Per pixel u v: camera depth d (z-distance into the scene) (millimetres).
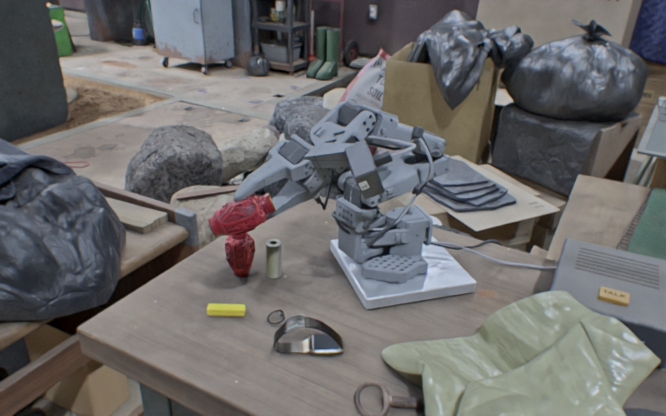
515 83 2277
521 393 529
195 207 2184
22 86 3599
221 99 4460
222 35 5111
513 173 2383
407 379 602
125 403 1485
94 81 4818
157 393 710
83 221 1148
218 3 4967
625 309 632
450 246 786
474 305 722
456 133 2457
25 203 1167
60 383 1424
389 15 5311
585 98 2063
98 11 6022
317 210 944
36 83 3682
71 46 5569
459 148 2482
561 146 2188
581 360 530
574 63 2072
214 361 618
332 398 575
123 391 1474
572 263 713
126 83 4766
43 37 3653
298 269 783
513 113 2311
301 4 5720
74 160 3249
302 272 776
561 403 501
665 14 3320
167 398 704
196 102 4366
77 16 7393
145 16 6330
